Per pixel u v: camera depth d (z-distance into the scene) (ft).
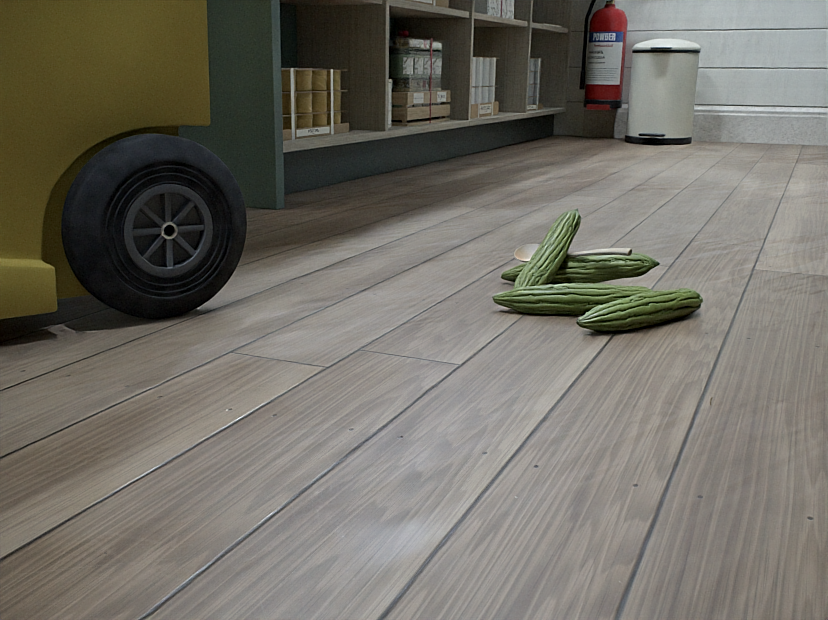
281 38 7.441
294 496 1.952
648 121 11.386
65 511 1.880
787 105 11.609
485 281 3.955
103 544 1.753
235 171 5.899
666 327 3.284
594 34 11.831
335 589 1.610
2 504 1.908
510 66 10.954
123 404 2.467
